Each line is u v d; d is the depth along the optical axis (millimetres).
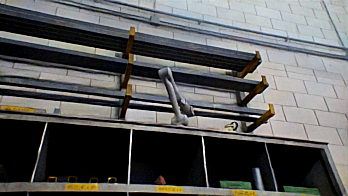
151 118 2473
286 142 1903
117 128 1679
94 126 1642
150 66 2285
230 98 2877
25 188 1309
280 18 3905
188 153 1935
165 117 2522
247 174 2011
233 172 2203
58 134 1716
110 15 2982
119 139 1822
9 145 1822
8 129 1627
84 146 1897
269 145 1998
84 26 2329
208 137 1847
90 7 2954
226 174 2295
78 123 1537
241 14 3695
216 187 1692
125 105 2114
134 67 2275
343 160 2883
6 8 2196
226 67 2807
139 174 2080
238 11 3714
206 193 1546
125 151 1737
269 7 3968
